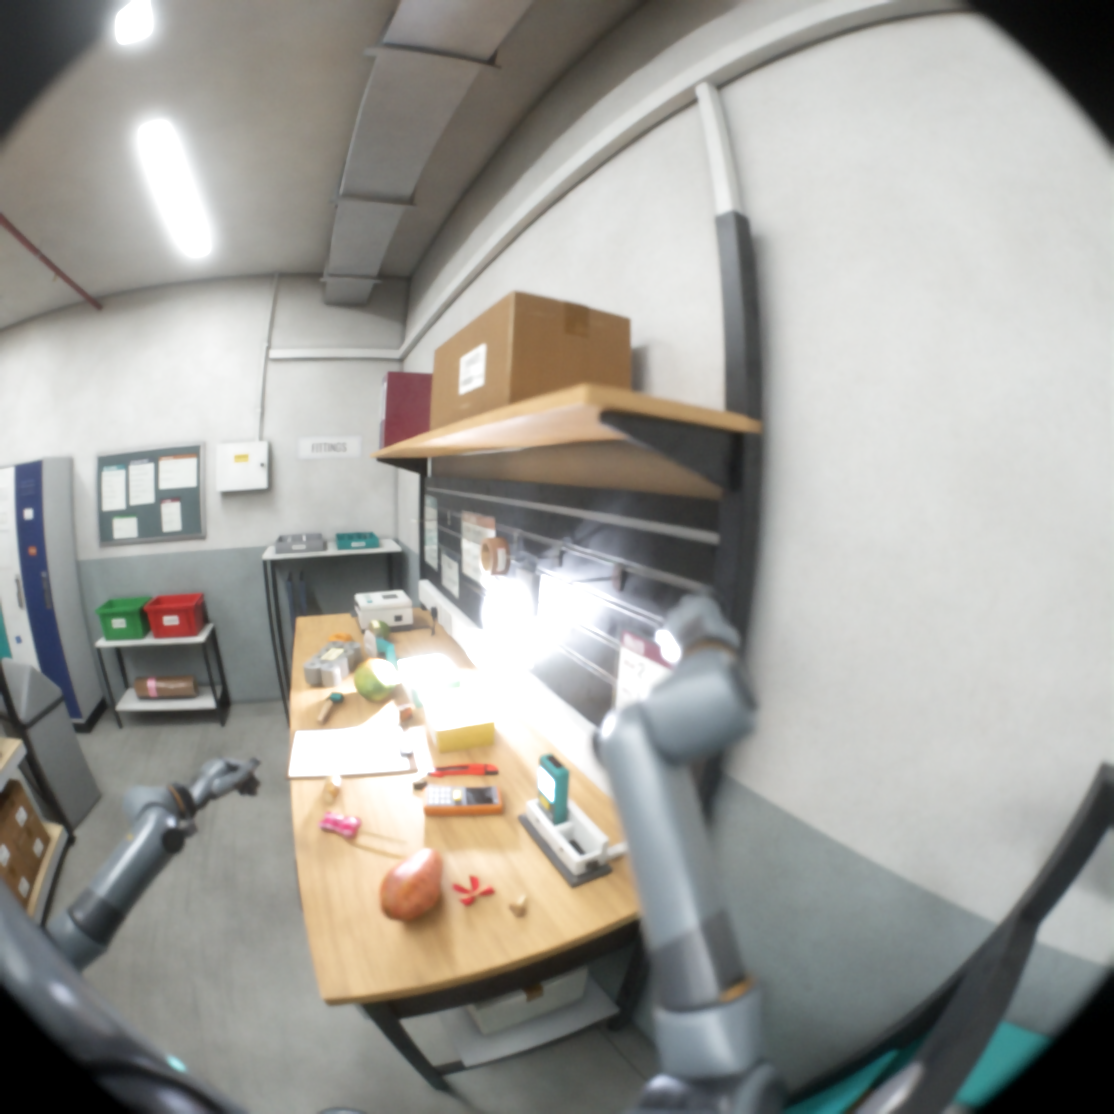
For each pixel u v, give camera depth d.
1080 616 0.208
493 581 1.369
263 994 0.736
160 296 1.868
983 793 0.287
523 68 0.839
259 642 2.707
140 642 1.990
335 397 2.701
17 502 1.275
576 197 0.912
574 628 0.975
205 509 2.391
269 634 2.738
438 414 0.944
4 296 0.742
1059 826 0.176
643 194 0.707
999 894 0.215
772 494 0.578
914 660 0.397
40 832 0.673
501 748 1.106
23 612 1.368
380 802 0.844
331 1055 0.592
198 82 0.443
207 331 2.140
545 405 0.493
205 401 2.254
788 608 0.565
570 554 0.972
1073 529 0.216
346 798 0.836
